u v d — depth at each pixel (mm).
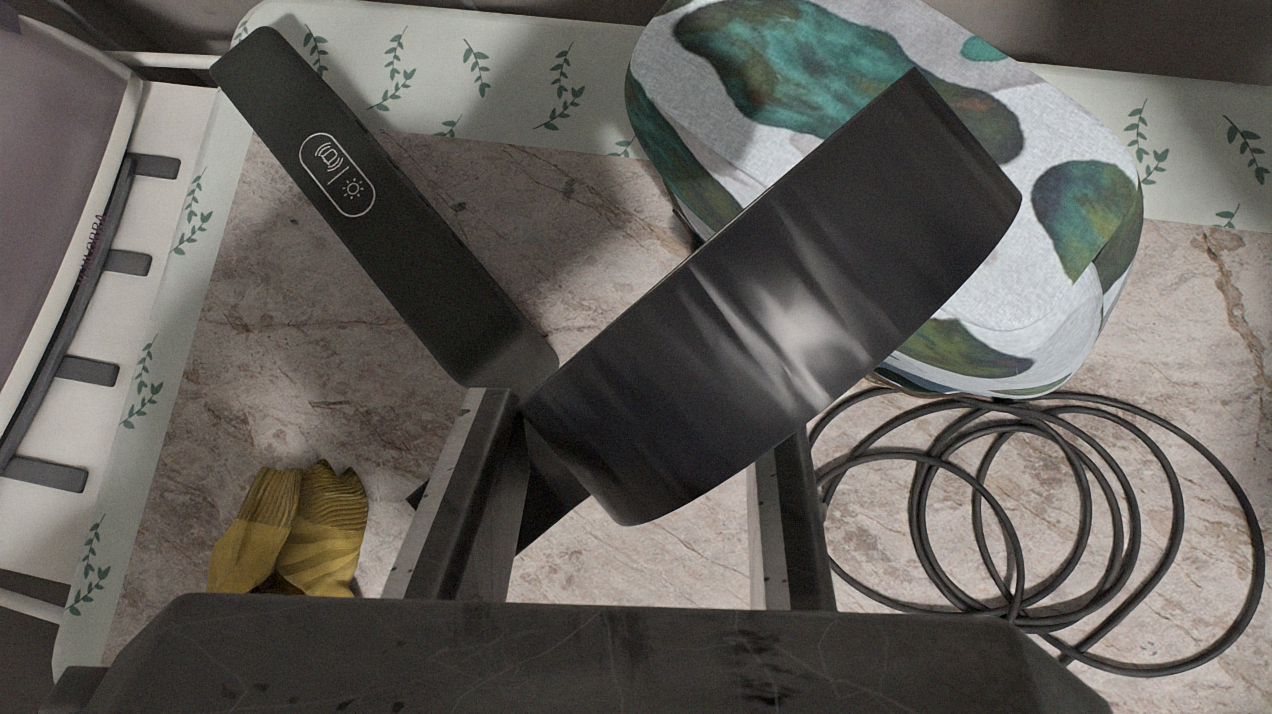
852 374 119
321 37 505
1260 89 426
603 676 96
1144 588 383
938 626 100
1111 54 528
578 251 455
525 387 418
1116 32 508
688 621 101
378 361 457
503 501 151
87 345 503
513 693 95
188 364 472
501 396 163
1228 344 402
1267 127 421
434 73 490
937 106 136
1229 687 372
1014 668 96
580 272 453
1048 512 397
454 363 361
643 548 419
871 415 417
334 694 95
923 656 97
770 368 120
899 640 99
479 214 468
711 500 419
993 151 284
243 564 407
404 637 101
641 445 130
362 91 494
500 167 472
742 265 119
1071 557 390
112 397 494
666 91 299
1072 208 277
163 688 97
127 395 477
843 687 94
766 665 97
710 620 102
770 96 296
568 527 426
